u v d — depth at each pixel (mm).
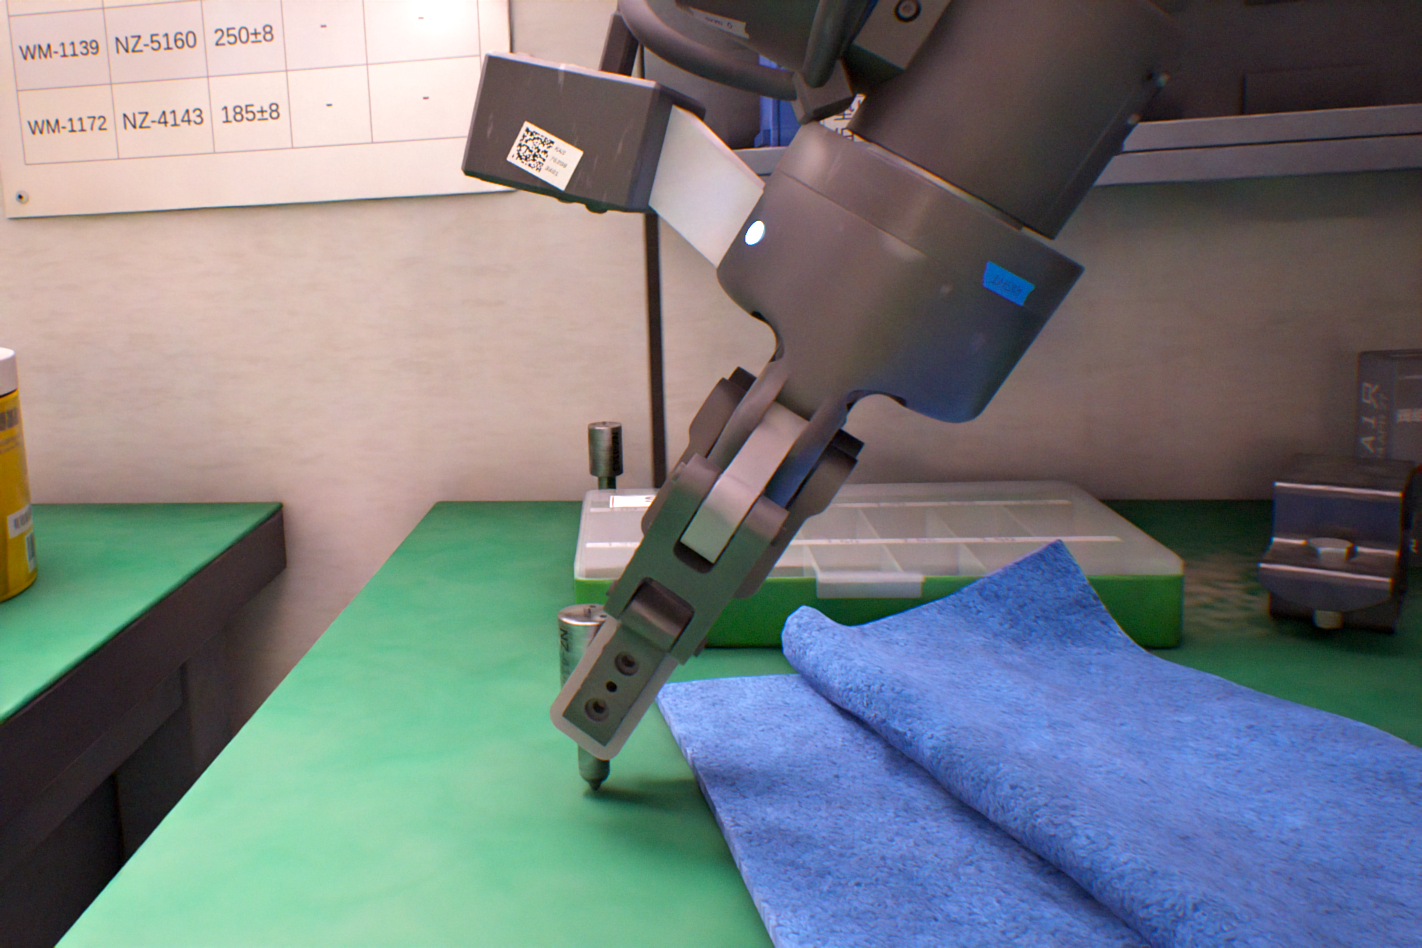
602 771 370
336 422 735
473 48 681
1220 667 439
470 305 708
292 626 761
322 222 718
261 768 401
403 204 707
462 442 721
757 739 390
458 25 681
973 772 335
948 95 294
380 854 346
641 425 699
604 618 361
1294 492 471
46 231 753
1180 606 454
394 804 373
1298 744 369
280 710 445
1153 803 325
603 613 365
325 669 480
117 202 736
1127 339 643
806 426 300
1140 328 641
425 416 723
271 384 739
